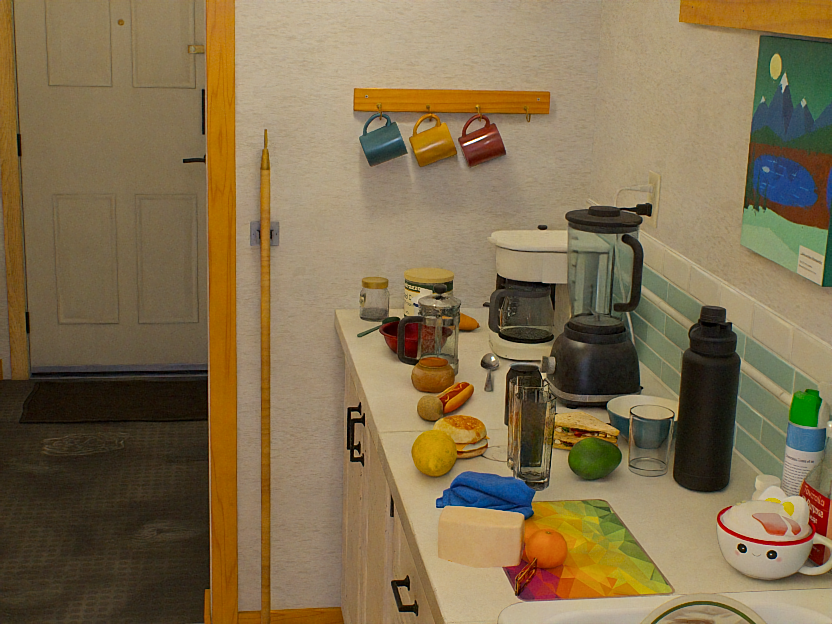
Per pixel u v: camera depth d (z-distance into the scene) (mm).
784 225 2085
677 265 2599
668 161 2677
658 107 2734
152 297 5515
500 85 3139
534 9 3105
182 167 5401
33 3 5149
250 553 3350
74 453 4699
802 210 2020
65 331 5501
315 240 3167
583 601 1697
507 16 3099
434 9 3069
